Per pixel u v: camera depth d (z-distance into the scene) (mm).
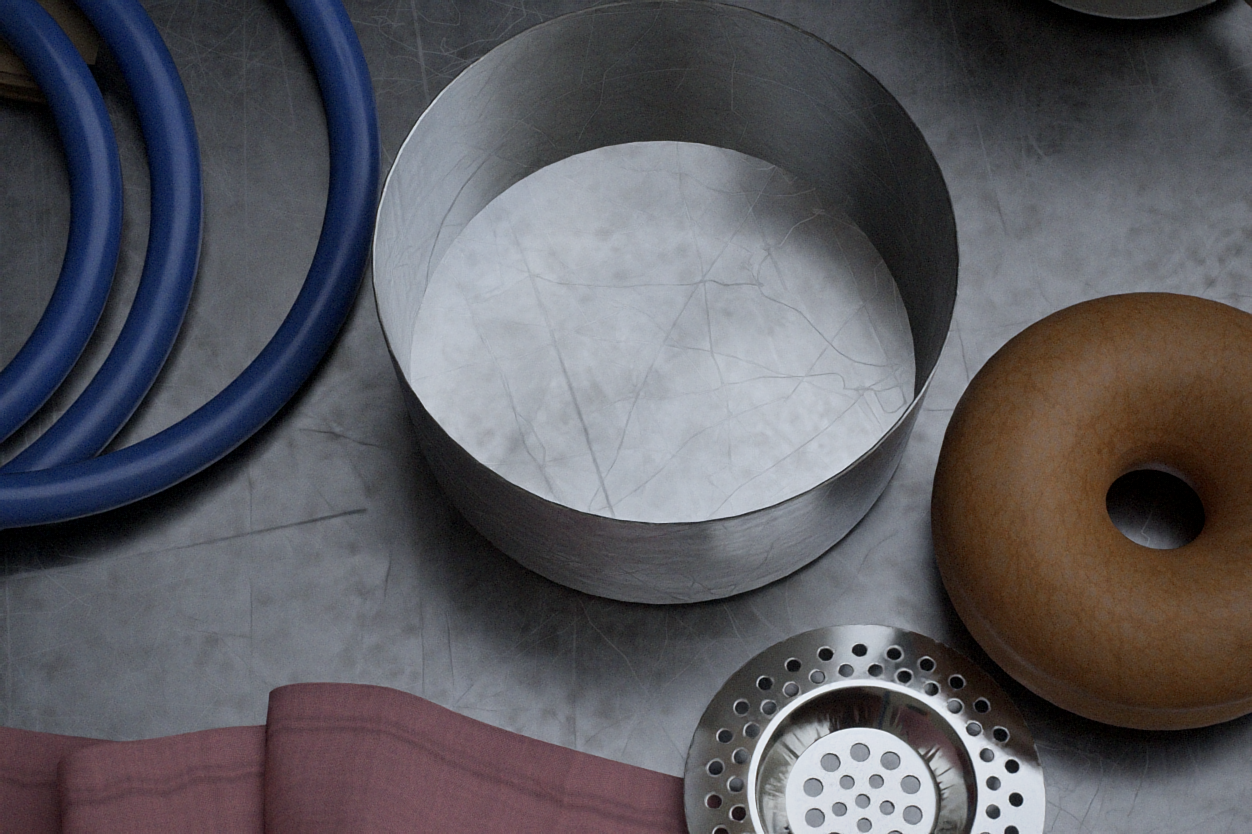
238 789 716
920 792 721
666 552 698
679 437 750
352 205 762
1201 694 696
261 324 764
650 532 685
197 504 747
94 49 777
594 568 716
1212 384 715
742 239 768
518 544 724
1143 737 726
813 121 750
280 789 710
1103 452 716
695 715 729
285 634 736
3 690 731
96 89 765
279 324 764
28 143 781
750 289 763
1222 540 706
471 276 765
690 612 737
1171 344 717
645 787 721
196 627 737
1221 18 792
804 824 719
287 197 776
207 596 739
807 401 753
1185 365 715
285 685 725
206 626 737
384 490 749
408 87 786
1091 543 701
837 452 748
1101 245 770
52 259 770
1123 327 719
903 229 746
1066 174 777
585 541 699
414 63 789
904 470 750
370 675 732
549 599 739
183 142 762
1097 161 778
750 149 774
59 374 750
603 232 769
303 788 707
